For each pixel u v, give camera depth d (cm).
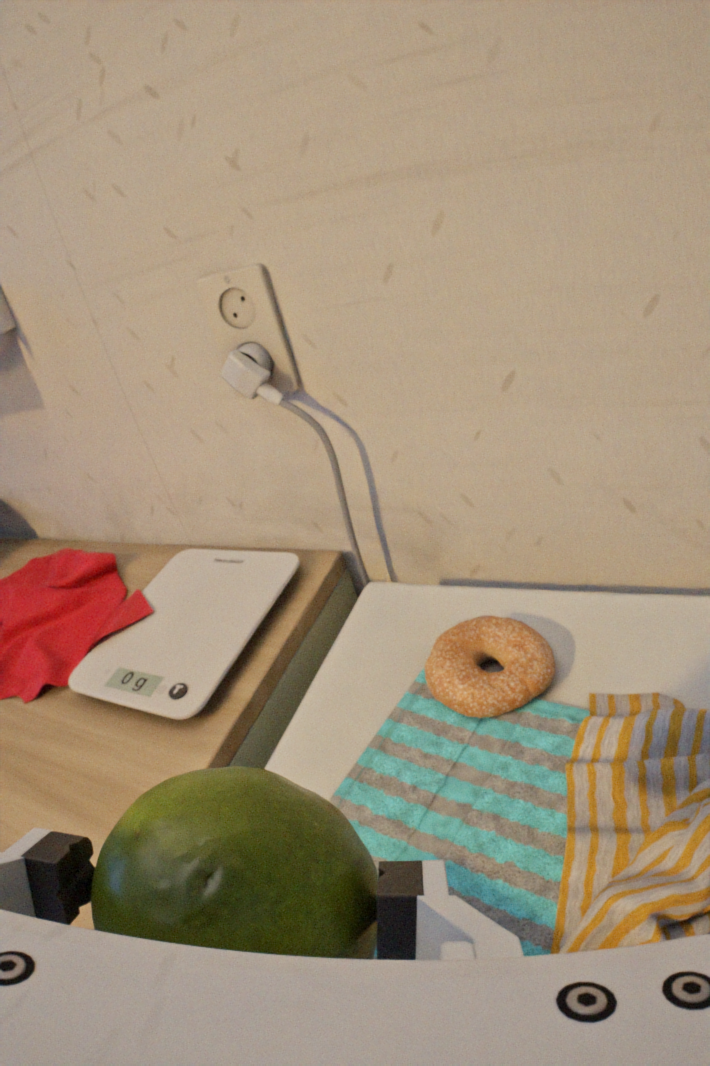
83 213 51.7
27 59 42.9
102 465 72.8
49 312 60.9
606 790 31.8
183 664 52.5
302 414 52.6
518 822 32.0
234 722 48.0
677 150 32.8
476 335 46.5
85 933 8.0
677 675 37.6
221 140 43.3
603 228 38.0
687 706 35.4
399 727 40.0
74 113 45.3
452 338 47.4
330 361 52.8
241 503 67.6
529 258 41.3
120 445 69.4
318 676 46.7
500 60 33.4
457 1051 5.8
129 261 53.5
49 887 11.4
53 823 42.4
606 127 33.7
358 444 57.1
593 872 28.0
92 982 6.8
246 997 6.8
